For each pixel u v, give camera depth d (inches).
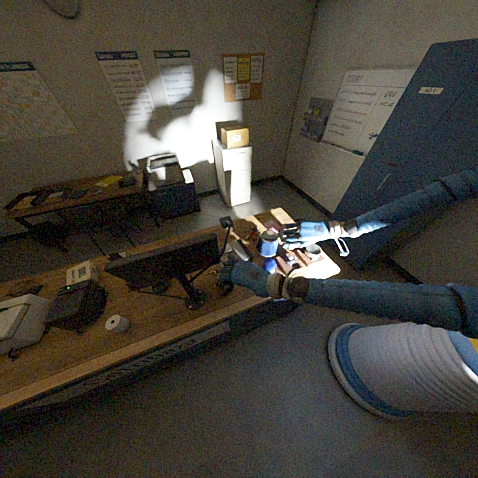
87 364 26.14
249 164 94.33
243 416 44.44
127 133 82.39
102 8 56.13
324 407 45.01
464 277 53.89
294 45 81.09
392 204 22.16
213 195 125.93
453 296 10.38
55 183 86.55
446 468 37.50
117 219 79.53
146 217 109.56
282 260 37.49
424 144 41.78
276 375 50.14
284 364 51.93
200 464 39.25
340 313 61.99
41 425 44.78
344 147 79.27
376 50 58.74
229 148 84.24
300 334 57.62
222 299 32.76
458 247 53.27
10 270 82.77
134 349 27.32
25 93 62.80
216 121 92.60
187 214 110.06
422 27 47.74
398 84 55.52
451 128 37.06
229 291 33.62
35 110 66.60
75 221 68.55
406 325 34.64
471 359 22.07
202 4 62.81
